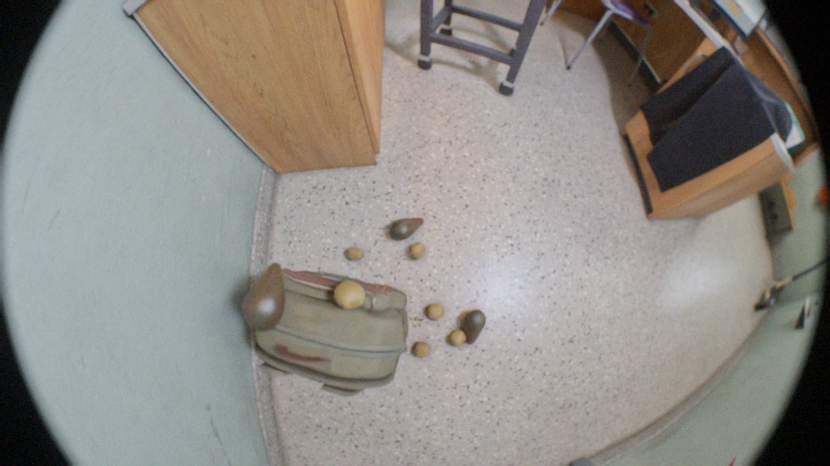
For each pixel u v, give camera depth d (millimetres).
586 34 1195
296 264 815
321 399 694
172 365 334
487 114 963
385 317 432
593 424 625
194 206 482
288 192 885
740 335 595
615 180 885
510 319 758
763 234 767
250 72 426
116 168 240
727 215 831
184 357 378
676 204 641
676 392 600
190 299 442
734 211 837
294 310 386
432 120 955
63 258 120
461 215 852
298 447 635
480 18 911
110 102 192
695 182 530
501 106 976
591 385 675
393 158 911
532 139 932
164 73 313
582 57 1106
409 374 720
